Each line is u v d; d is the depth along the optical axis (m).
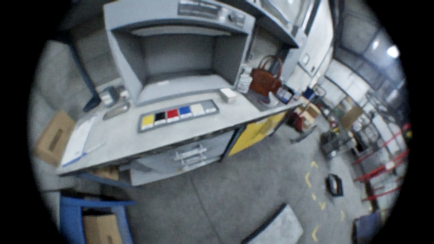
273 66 1.079
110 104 0.310
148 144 0.244
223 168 1.071
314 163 1.250
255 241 0.435
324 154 1.456
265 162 1.196
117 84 0.433
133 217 0.426
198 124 0.337
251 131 0.673
